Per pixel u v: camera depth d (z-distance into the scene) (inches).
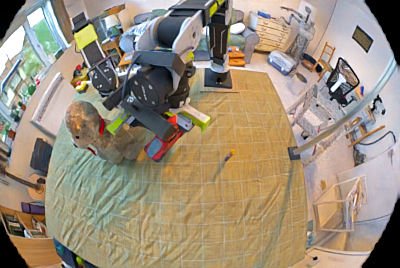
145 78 5.95
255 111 21.53
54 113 41.63
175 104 10.30
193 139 19.24
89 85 26.55
